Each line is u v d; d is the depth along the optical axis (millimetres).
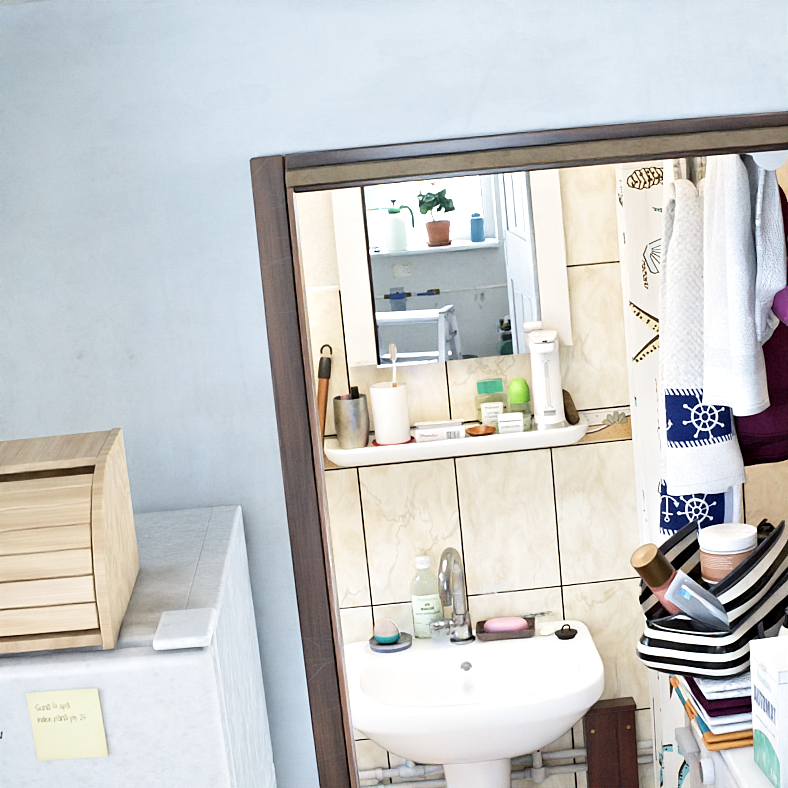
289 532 2393
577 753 3788
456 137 2328
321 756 2450
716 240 2693
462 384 3671
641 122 2330
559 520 3735
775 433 3046
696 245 2993
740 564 2916
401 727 3317
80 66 2278
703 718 2936
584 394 3692
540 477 3716
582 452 3713
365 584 3731
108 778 1791
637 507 3694
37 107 2284
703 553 3027
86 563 1808
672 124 2330
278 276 2330
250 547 2406
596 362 3682
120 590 1892
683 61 2330
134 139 2300
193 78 2292
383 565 3727
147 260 2329
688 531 3117
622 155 2297
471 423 3685
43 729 1776
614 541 3751
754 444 3088
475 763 3495
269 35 2289
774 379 3050
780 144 2346
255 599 2419
